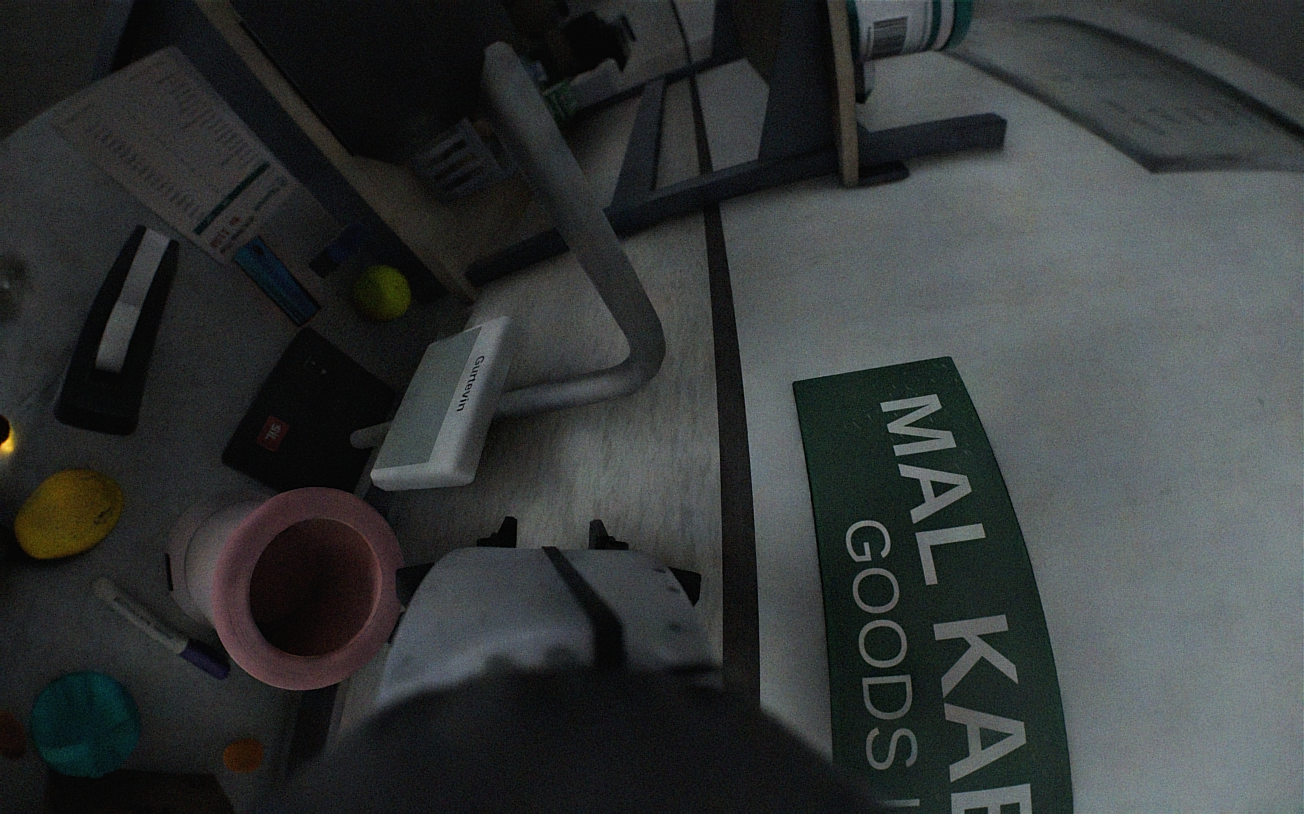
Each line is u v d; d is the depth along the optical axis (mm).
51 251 130
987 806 103
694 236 442
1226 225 160
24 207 104
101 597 146
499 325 300
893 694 150
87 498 137
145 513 195
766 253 376
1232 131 174
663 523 263
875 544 193
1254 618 73
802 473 243
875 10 263
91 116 135
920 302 273
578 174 139
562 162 131
